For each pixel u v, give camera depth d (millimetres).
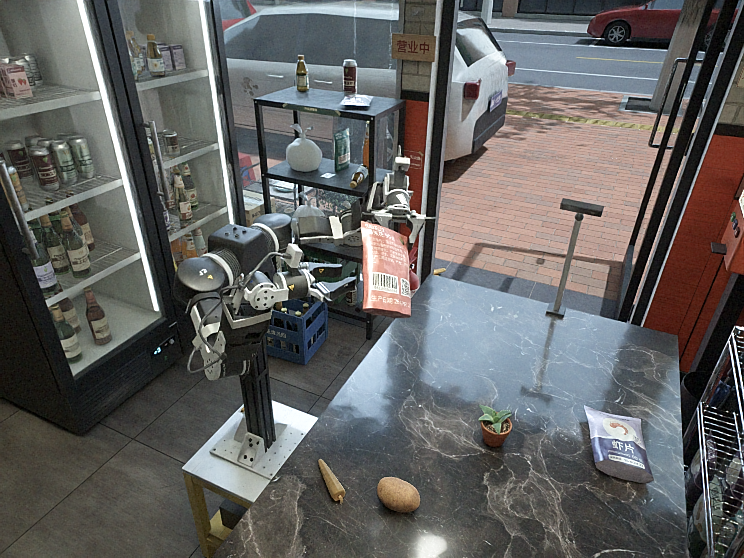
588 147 6183
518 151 6024
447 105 2631
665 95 3163
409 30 2431
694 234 2291
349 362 2767
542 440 1338
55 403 2237
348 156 2782
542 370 1571
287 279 994
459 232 4156
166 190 2274
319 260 2935
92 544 1897
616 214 4504
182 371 2689
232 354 1036
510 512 1161
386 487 1141
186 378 2644
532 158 5804
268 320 1026
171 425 2376
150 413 2438
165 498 2056
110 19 1930
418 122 2614
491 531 1122
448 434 1349
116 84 2007
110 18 1927
